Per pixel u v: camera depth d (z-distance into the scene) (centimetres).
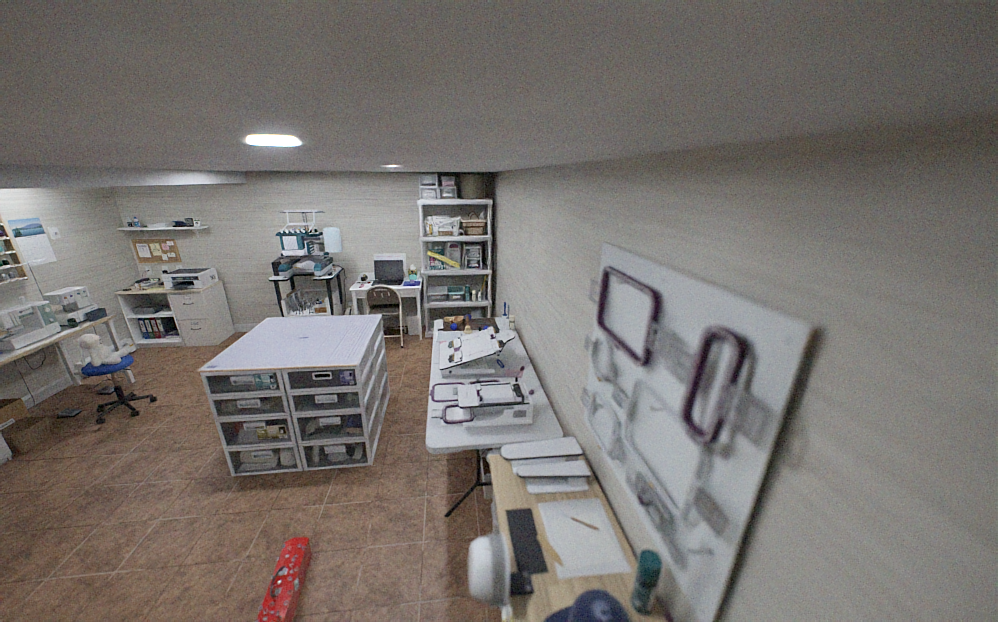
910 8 15.8
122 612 183.2
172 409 343.4
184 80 27.8
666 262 106.3
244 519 233.1
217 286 478.4
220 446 296.4
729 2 15.3
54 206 375.3
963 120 44.6
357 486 258.2
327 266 463.9
